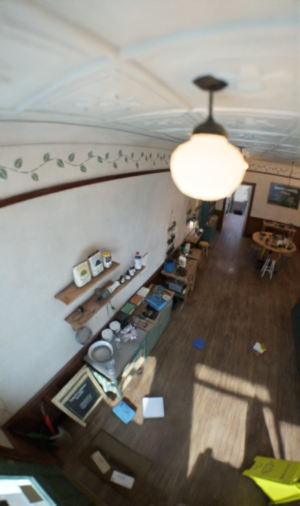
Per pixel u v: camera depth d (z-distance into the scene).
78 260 1.556
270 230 6.231
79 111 0.748
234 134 1.347
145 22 0.203
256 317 3.243
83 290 1.465
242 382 2.125
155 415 1.760
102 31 0.224
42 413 1.350
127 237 2.188
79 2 0.147
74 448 1.379
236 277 4.493
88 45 0.250
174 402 1.965
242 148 2.403
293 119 0.642
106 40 0.253
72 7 0.157
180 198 3.539
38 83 0.389
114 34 0.233
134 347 1.990
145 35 0.244
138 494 1.021
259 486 0.974
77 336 1.623
